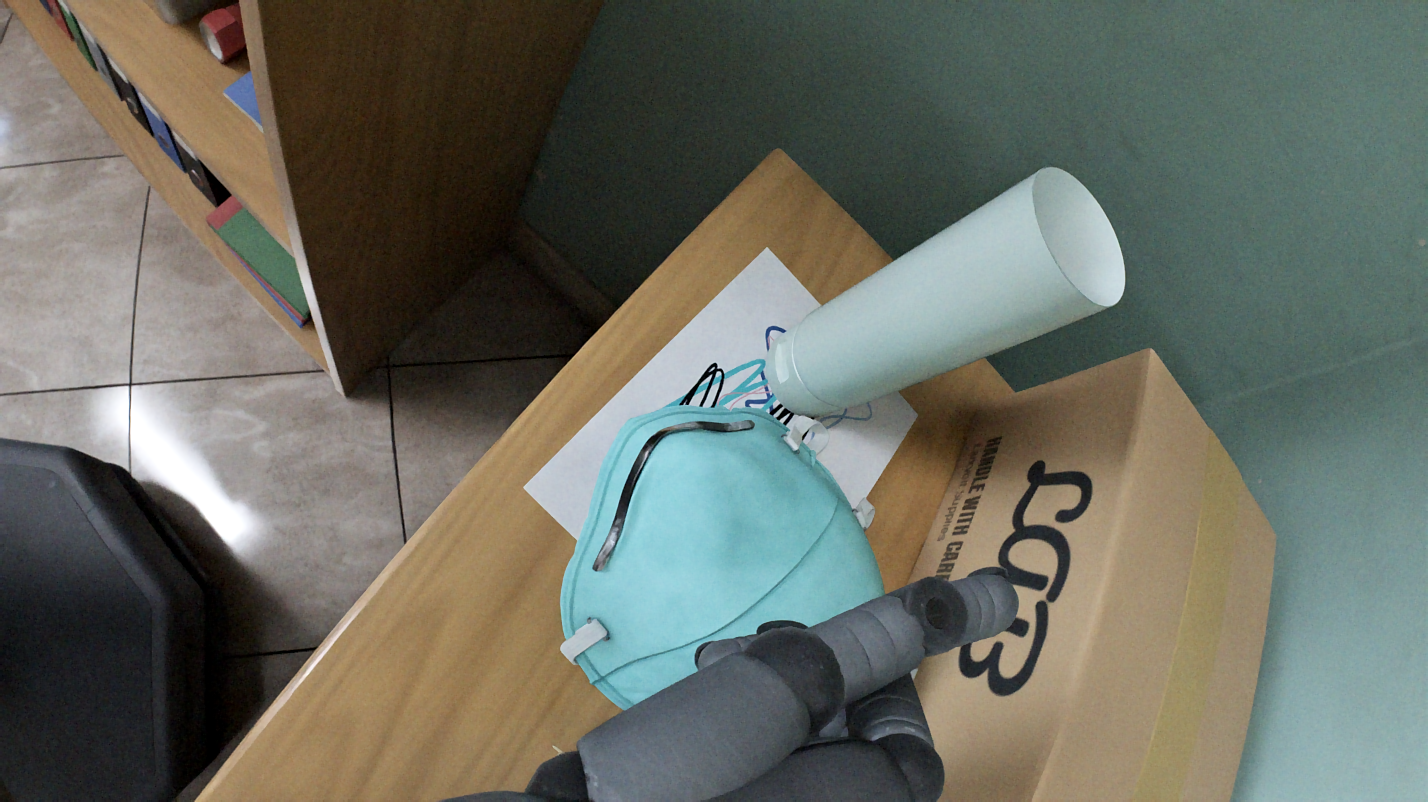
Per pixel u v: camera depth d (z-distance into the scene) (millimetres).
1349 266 353
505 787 220
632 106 689
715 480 225
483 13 421
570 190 870
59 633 469
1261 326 438
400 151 489
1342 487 343
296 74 303
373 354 871
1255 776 270
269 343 873
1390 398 341
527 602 245
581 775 93
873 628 123
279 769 187
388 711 211
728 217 338
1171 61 354
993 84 451
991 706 220
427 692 220
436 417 956
